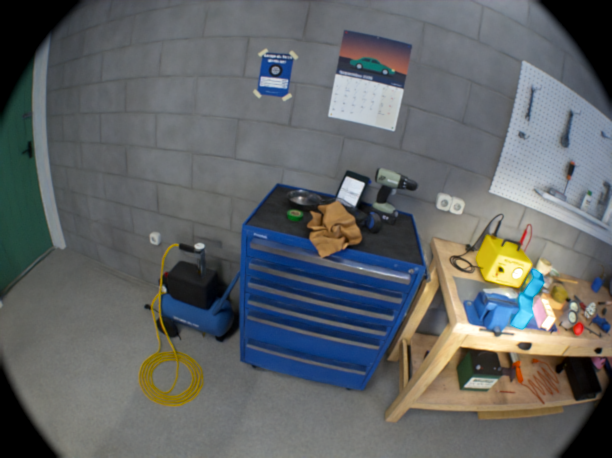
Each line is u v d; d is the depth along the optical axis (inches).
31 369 42.40
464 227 54.79
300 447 48.61
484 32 35.38
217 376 60.08
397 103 46.26
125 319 66.88
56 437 32.36
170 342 62.71
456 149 47.87
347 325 46.52
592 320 37.85
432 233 56.91
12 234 60.09
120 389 49.74
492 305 32.90
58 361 48.43
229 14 42.16
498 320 32.68
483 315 35.61
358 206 54.45
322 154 53.58
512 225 52.04
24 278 65.01
